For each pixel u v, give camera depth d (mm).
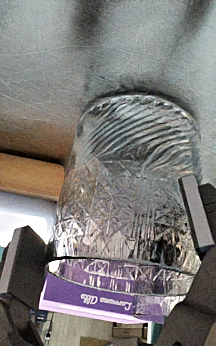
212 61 147
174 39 140
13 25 145
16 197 224
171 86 164
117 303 394
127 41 144
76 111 193
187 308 89
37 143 230
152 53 148
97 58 155
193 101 172
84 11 134
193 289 96
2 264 148
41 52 157
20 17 141
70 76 168
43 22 141
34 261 153
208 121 184
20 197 225
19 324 131
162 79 161
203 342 80
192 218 115
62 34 146
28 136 224
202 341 80
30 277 145
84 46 150
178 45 142
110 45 147
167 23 133
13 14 140
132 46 146
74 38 147
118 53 151
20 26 145
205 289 94
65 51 154
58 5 133
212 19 129
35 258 154
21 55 160
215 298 91
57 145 229
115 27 139
